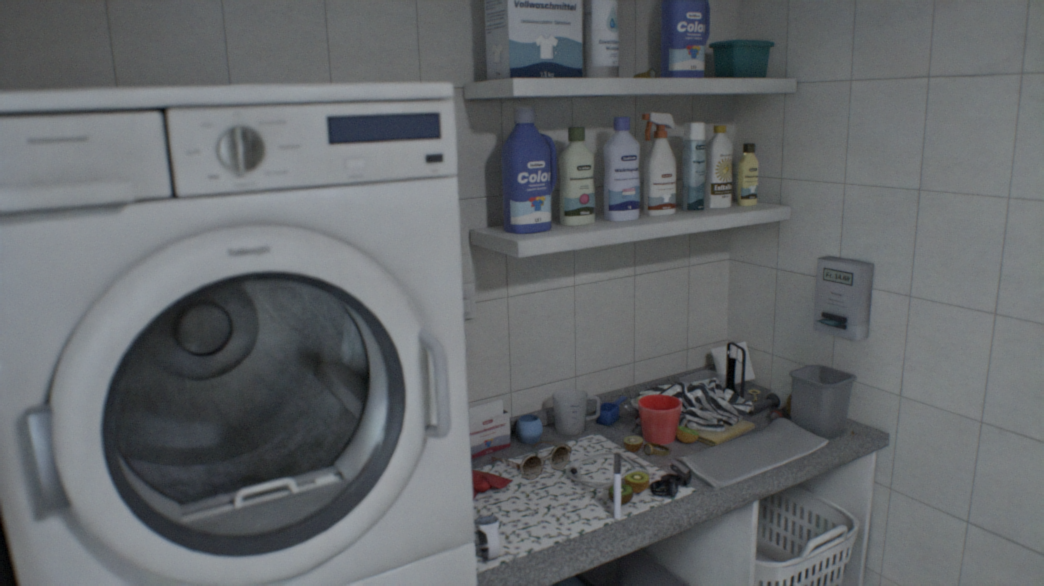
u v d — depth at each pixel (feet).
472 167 5.750
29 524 2.786
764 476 5.448
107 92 2.655
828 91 6.141
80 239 2.705
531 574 4.379
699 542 6.046
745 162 6.598
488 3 5.230
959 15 5.142
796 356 6.836
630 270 6.751
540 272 6.253
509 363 6.264
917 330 5.777
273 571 3.171
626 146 5.854
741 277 7.273
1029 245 4.978
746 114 6.919
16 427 2.706
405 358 3.324
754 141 6.887
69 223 2.677
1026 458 5.189
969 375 5.468
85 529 2.902
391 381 3.379
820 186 6.349
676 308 7.131
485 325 6.074
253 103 2.934
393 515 3.603
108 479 2.781
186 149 2.823
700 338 7.375
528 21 5.149
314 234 3.065
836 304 6.161
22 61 4.154
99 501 2.758
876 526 6.346
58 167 2.615
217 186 2.906
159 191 2.802
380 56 5.220
